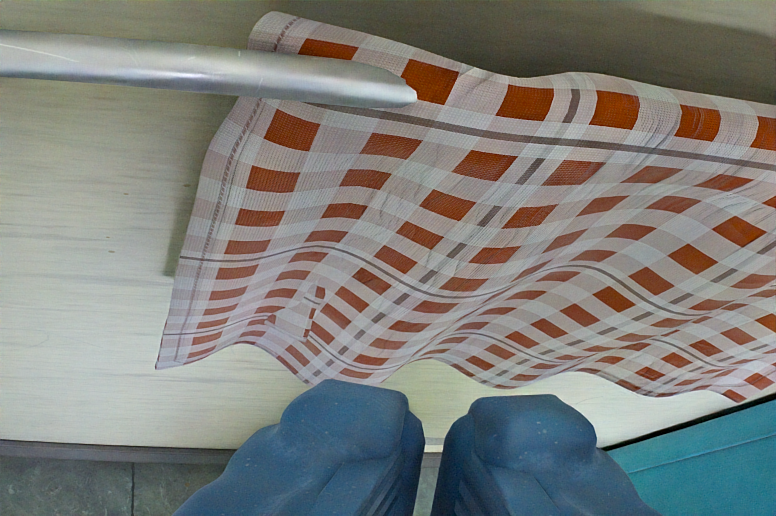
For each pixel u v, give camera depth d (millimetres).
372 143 288
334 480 126
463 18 332
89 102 378
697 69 368
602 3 324
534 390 950
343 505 120
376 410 133
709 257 369
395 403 138
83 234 515
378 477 128
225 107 388
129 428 1100
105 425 1080
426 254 359
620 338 461
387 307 413
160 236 522
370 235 366
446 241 343
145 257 552
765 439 1040
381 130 281
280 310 480
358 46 271
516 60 361
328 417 133
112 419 1043
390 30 338
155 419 1045
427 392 939
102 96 374
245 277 398
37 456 1258
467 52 354
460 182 305
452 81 269
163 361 521
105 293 614
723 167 307
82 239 522
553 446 133
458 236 337
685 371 573
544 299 456
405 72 269
